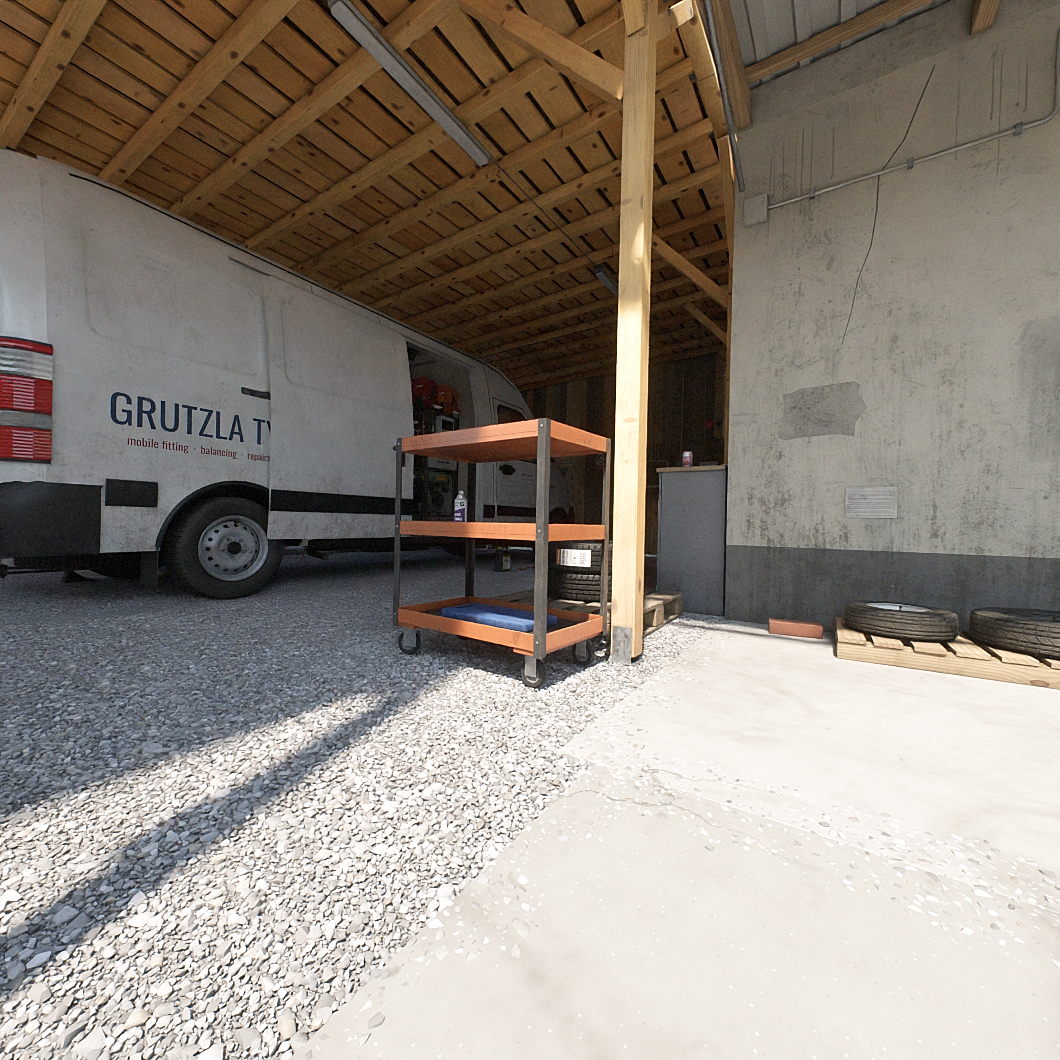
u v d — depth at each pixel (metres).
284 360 3.409
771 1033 0.542
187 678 1.659
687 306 6.022
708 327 5.883
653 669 1.871
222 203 4.180
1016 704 1.591
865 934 0.675
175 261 2.998
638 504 1.919
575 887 0.745
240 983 0.591
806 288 2.698
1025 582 2.219
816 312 2.671
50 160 2.599
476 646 2.168
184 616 2.687
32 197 2.485
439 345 5.048
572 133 3.381
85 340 2.575
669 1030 0.541
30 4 2.618
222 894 0.731
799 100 2.731
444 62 2.951
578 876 0.768
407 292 5.715
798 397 2.711
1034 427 2.209
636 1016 0.555
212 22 2.707
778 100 2.788
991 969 0.630
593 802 0.970
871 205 2.545
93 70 2.980
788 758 1.175
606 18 2.671
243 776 1.039
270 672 1.743
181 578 3.028
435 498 5.315
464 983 0.589
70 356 2.519
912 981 0.609
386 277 5.260
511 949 0.636
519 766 1.109
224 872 0.768
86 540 2.572
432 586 4.092
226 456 3.146
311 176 3.875
